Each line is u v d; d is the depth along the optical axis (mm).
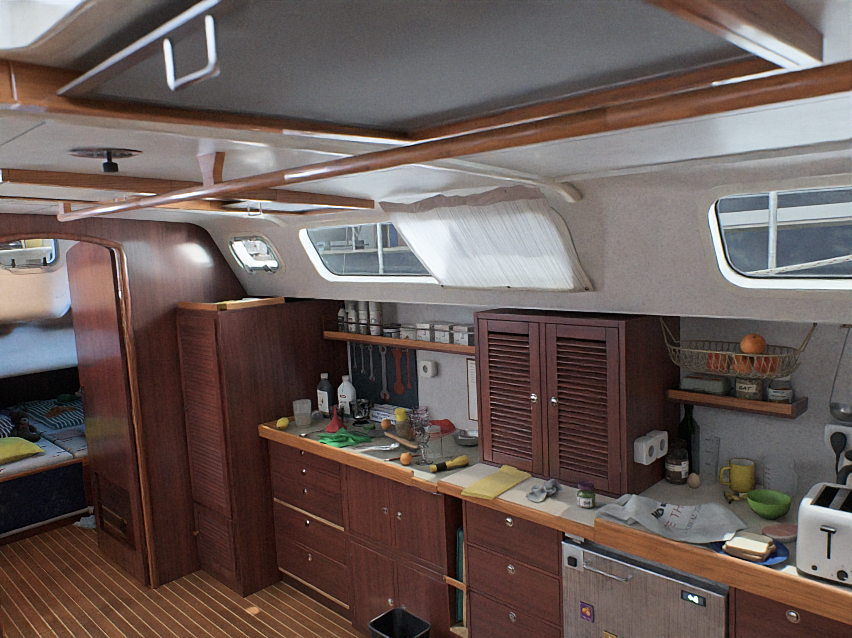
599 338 2182
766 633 1689
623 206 1935
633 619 1943
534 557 2197
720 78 811
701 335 2360
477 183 2001
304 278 3344
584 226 2067
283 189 2166
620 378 2145
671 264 1959
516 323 2417
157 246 3477
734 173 1657
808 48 703
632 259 2034
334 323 3701
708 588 1782
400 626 2706
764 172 1615
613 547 1957
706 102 702
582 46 696
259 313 3396
